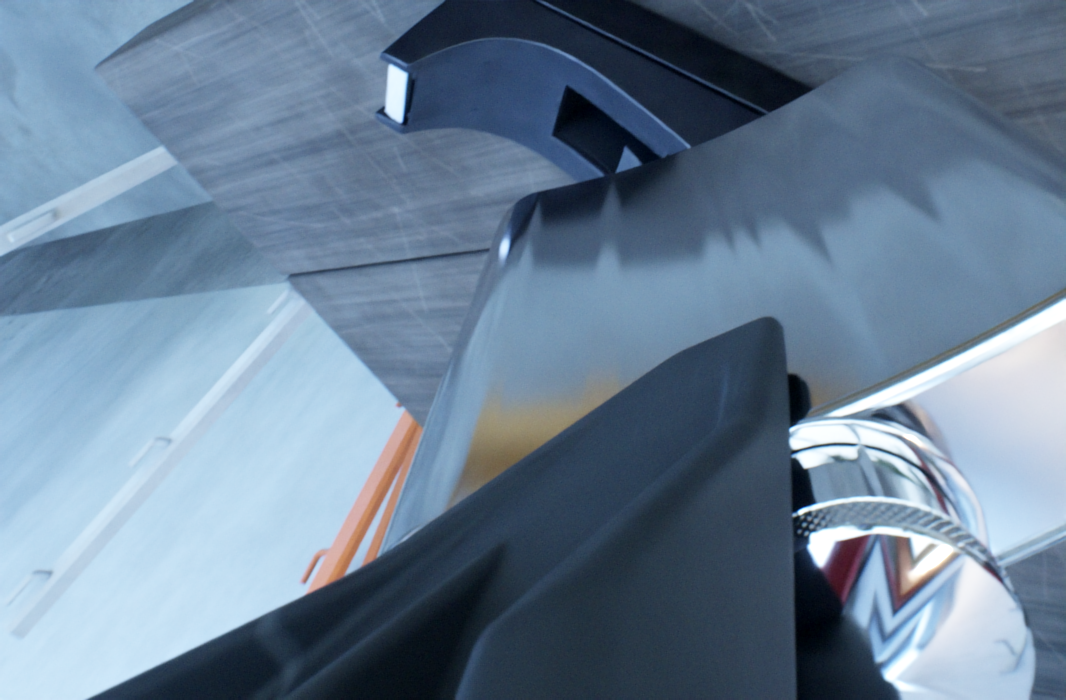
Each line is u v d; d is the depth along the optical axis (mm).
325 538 1137
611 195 185
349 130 429
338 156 446
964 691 80
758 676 53
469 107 314
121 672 1146
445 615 70
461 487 103
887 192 135
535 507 86
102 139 2709
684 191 173
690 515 54
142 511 1437
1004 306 97
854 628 79
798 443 91
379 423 1273
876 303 110
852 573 78
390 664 62
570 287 147
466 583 74
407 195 440
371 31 379
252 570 1165
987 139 133
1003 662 80
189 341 1887
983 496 98
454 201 426
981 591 79
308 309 1089
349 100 415
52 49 2512
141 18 2222
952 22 263
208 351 1793
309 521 1182
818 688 80
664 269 143
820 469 88
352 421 1314
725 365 95
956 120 144
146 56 469
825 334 109
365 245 487
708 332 120
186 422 1012
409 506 104
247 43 423
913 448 91
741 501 64
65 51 2487
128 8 2221
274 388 1523
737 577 57
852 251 124
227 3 412
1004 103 272
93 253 2903
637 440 89
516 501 89
